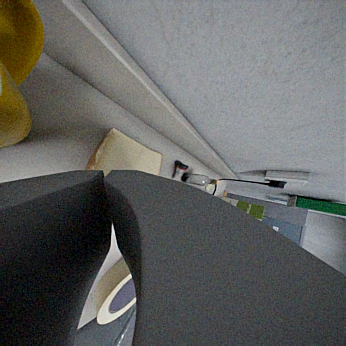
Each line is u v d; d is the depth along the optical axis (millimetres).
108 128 149
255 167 322
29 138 104
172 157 256
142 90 117
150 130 198
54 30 80
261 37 68
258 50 74
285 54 73
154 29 75
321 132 133
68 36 82
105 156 125
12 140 63
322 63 73
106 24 79
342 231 2496
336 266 2387
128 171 55
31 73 98
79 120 127
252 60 80
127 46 89
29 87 98
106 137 132
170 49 85
